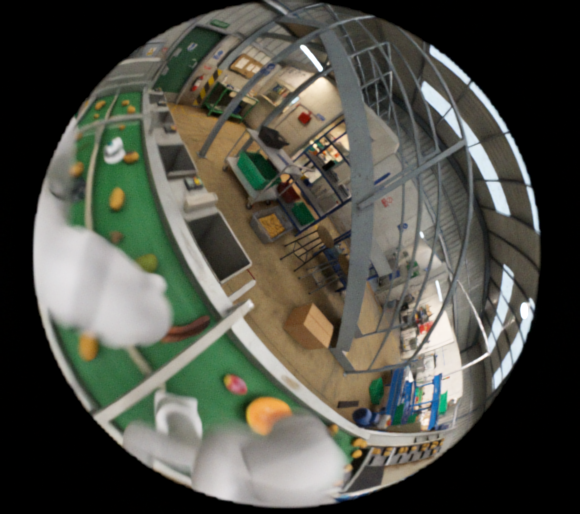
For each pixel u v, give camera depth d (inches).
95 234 2.17
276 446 2.04
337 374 72.17
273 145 67.33
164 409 6.44
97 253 2.00
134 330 3.12
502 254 76.46
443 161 143.18
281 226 90.57
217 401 12.51
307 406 18.60
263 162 83.47
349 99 31.98
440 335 143.59
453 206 161.87
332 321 90.22
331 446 2.01
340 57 22.24
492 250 111.36
